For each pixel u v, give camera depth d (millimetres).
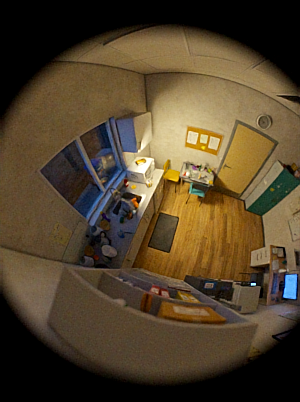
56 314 139
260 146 1292
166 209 2674
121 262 1205
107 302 228
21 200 325
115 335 151
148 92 1236
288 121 548
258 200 2035
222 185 2692
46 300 196
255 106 758
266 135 1032
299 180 923
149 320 201
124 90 838
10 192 229
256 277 1111
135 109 1305
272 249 1211
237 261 1853
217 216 2537
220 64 327
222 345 107
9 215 233
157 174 2041
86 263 989
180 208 2684
